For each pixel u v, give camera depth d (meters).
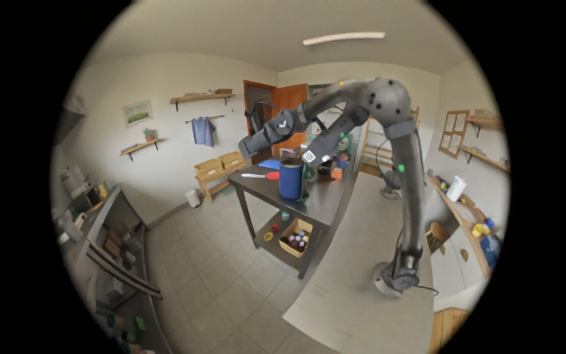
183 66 0.945
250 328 0.490
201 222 1.447
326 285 0.229
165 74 0.811
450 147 0.608
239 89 1.884
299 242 0.978
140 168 0.993
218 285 0.777
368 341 0.079
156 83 0.777
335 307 0.175
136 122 0.771
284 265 0.987
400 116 0.096
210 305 0.602
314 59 1.640
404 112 0.090
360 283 0.212
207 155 1.876
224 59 1.360
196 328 0.392
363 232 0.355
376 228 0.358
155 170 1.197
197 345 0.269
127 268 0.415
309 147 0.379
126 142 0.734
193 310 0.520
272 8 0.456
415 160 0.107
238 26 0.675
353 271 0.247
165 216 1.435
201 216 1.550
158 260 0.827
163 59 0.664
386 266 0.200
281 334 0.458
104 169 0.521
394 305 0.126
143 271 0.518
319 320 0.155
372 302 0.158
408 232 0.134
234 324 0.502
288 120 0.255
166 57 0.678
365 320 0.126
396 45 0.526
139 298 0.300
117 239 0.581
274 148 3.542
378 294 0.169
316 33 0.850
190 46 0.759
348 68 1.544
